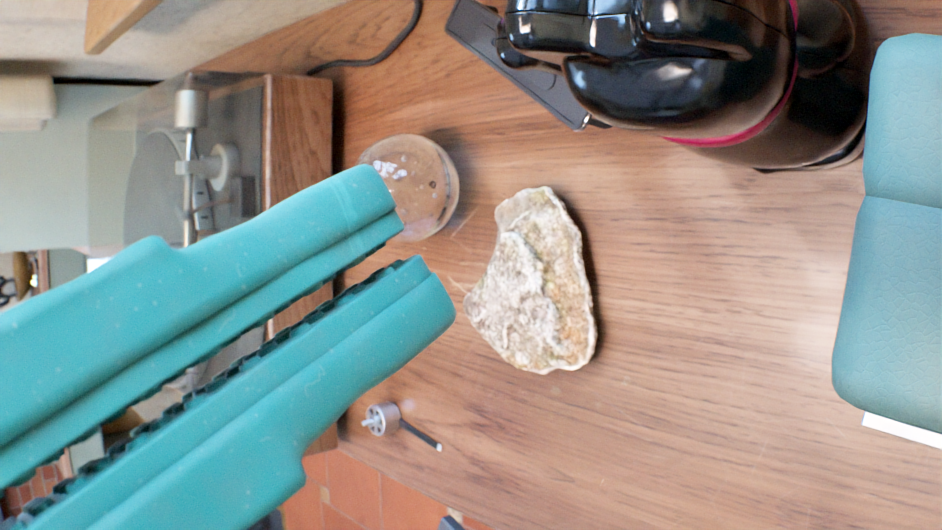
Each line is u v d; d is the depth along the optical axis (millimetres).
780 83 216
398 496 1950
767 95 216
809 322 326
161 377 64
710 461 372
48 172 945
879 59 144
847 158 290
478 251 499
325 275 83
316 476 2305
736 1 179
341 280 635
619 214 409
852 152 284
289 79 564
